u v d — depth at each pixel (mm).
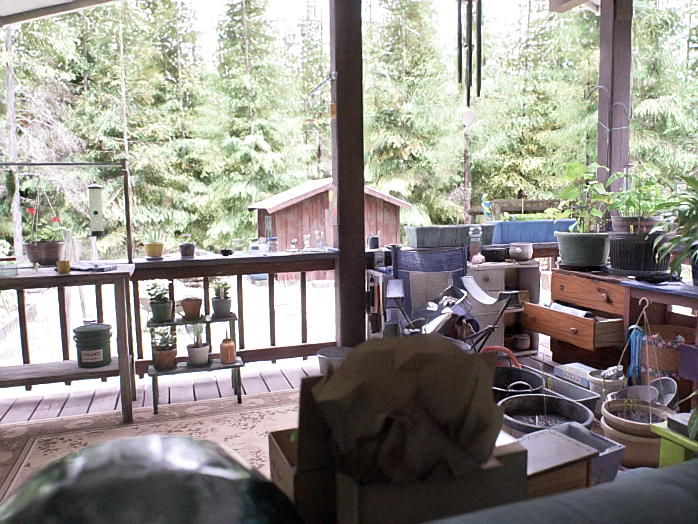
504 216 4128
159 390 3315
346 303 3643
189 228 20978
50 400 3162
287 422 2783
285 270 3592
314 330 8673
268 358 3610
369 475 727
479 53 3786
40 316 10076
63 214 19622
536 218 4179
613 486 511
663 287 2852
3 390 5973
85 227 18611
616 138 4242
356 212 3604
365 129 20783
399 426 719
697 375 2521
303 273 3673
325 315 9898
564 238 3582
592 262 3517
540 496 1010
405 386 721
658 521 453
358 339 3695
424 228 3790
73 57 18638
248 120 19647
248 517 565
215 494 568
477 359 736
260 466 2316
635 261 3210
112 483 545
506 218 4114
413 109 19938
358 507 729
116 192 18959
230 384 3411
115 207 17392
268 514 592
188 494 553
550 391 2739
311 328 8801
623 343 3117
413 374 730
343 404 703
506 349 2840
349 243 3609
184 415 2897
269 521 582
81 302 9237
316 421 746
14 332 8424
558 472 1025
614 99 4201
